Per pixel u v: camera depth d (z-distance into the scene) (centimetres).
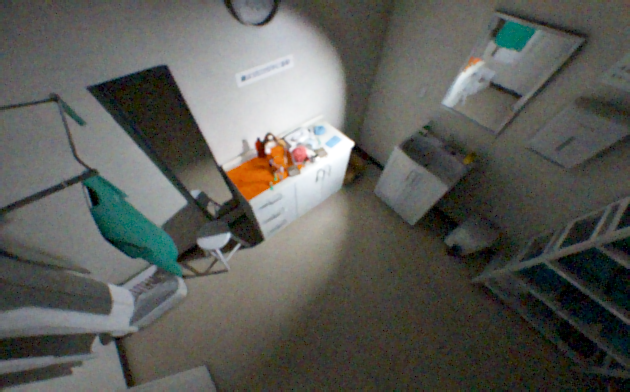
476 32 147.6
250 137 177.3
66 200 122.5
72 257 148.1
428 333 192.5
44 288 100.5
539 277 166.3
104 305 128.3
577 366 176.1
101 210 86.1
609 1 104.6
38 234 125.0
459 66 165.2
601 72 117.0
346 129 266.0
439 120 198.7
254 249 232.5
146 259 102.7
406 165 202.9
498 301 207.3
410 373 177.2
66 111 98.3
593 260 141.6
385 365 179.8
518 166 169.5
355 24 168.6
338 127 251.5
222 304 203.3
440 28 162.0
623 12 103.3
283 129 195.7
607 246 122.8
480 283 216.1
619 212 127.1
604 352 186.4
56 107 95.5
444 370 178.5
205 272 218.9
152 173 144.3
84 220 136.4
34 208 115.3
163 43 103.9
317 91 190.9
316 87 186.9
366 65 209.5
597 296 138.2
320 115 212.7
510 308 204.2
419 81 194.3
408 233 244.6
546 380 175.7
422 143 210.6
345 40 172.8
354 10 159.5
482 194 203.8
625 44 107.2
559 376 177.2
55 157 106.7
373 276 218.6
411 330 193.6
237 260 225.9
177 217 185.1
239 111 154.8
